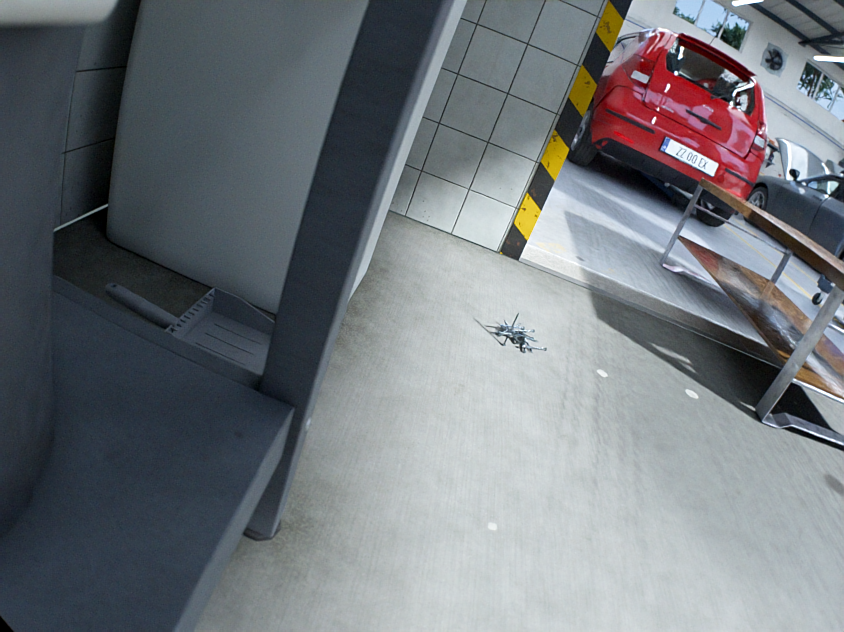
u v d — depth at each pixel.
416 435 0.721
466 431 0.767
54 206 0.218
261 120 0.726
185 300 0.792
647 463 0.840
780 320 1.519
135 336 0.387
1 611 0.162
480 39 1.325
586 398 0.975
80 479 0.253
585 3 1.254
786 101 9.179
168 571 0.230
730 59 3.640
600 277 1.709
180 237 0.817
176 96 0.724
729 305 2.075
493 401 0.863
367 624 0.432
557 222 2.178
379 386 0.792
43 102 0.157
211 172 0.766
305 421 0.410
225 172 0.764
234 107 0.722
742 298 1.563
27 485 0.213
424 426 0.744
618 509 0.708
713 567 0.633
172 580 0.227
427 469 0.666
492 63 1.346
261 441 0.349
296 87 0.702
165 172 0.775
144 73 0.713
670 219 3.687
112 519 0.241
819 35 8.142
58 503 0.231
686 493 0.790
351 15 0.656
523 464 0.740
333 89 0.698
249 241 0.805
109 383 0.331
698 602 0.562
